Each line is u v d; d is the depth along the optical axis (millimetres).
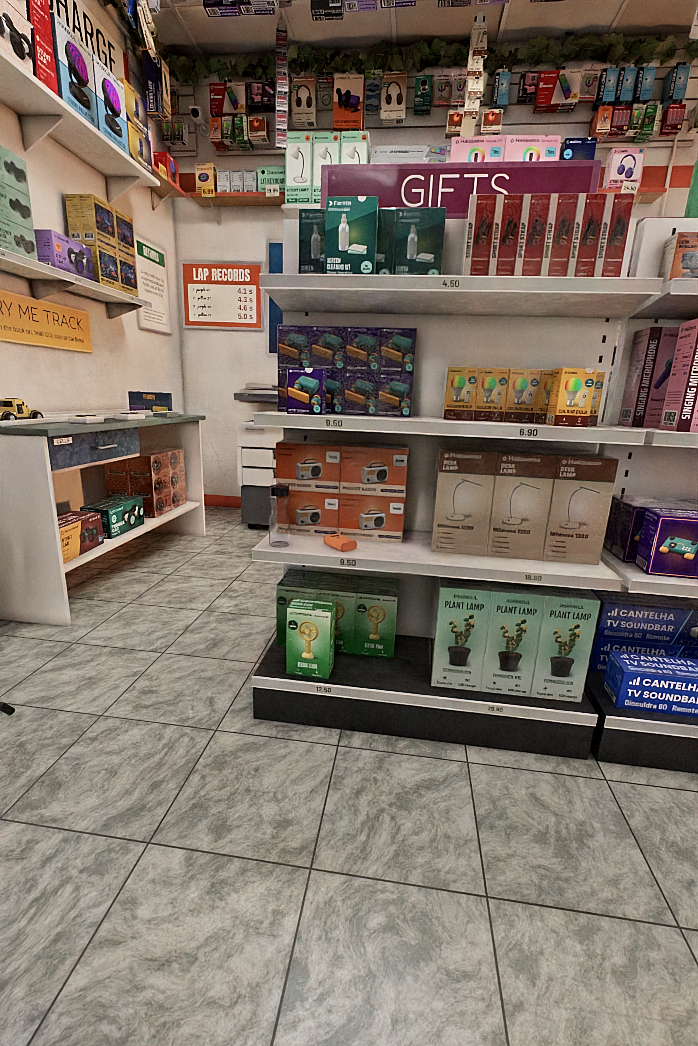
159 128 2948
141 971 740
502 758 1210
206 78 2933
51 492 1648
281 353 1228
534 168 1164
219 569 2402
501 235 1094
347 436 1385
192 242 3215
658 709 1190
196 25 2684
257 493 3021
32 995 706
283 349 1225
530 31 2629
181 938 787
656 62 2631
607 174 2714
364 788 1101
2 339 1930
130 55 2594
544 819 1038
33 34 1738
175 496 2697
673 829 1027
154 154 2788
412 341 1179
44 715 1299
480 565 1149
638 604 1305
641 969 769
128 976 733
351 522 1302
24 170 1782
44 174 2097
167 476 2587
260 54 2884
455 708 1222
